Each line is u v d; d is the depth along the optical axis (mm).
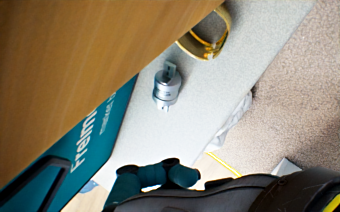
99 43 145
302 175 147
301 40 1403
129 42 177
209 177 2008
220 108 458
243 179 168
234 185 167
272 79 1540
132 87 492
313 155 1659
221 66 426
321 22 1337
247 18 383
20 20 90
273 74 1526
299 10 357
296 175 147
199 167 1997
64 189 486
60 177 391
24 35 96
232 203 162
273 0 362
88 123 425
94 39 138
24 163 163
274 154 1745
